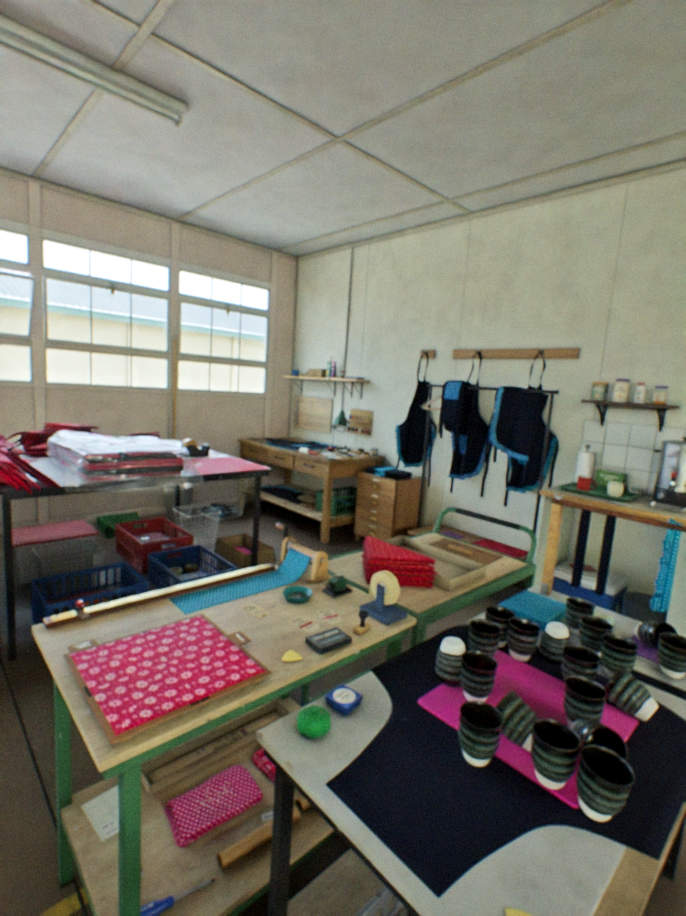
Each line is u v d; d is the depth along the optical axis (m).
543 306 3.584
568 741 0.893
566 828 0.795
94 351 4.363
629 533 3.233
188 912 1.076
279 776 0.993
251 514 5.248
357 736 0.973
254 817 1.322
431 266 4.310
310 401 5.658
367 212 4.123
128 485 2.537
